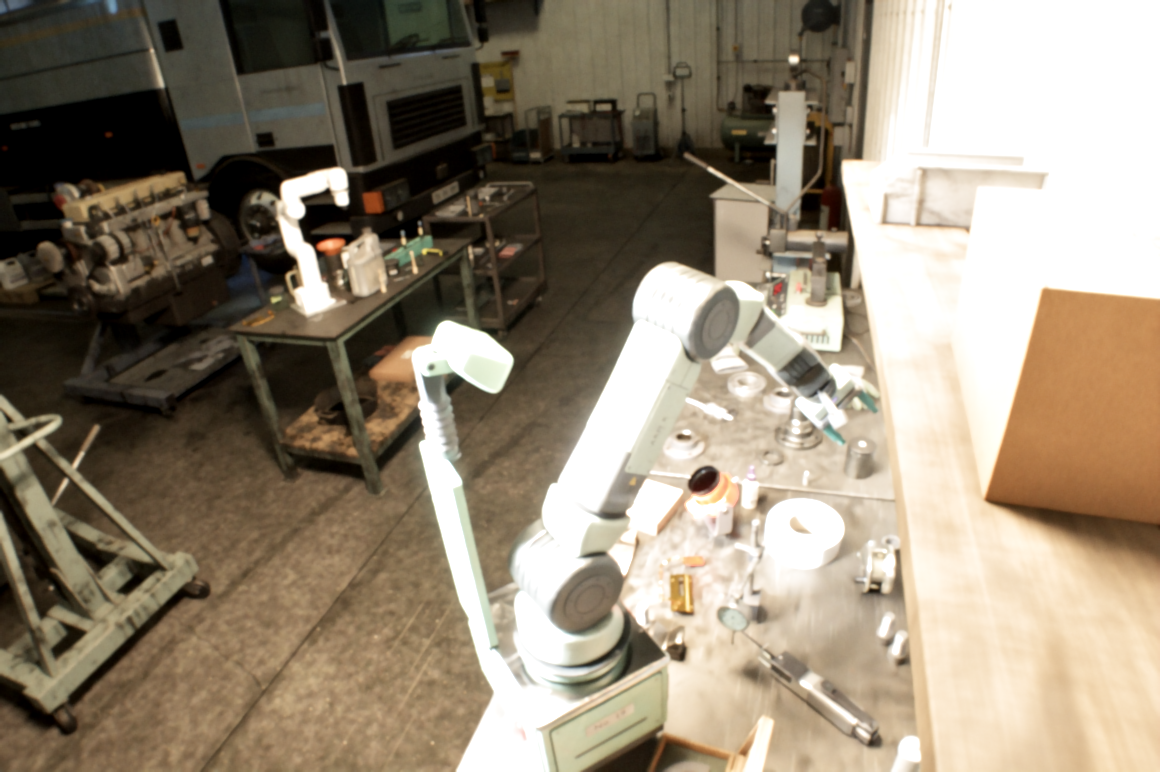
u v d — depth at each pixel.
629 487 0.797
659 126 10.022
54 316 5.888
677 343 0.756
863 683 1.067
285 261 6.185
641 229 6.656
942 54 1.593
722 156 9.946
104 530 2.948
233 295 5.891
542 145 10.251
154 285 3.765
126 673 2.204
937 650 0.247
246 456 3.462
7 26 5.755
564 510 0.794
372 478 3.035
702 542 1.415
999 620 0.256
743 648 1.159
